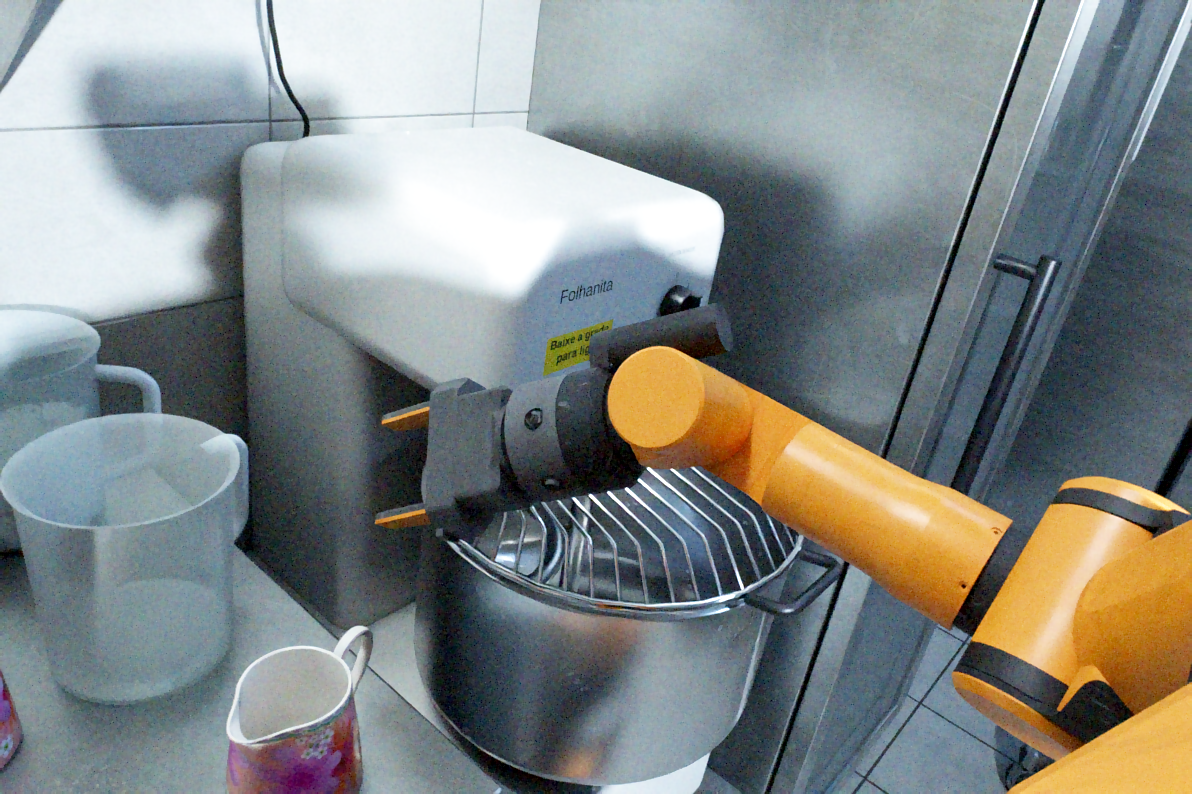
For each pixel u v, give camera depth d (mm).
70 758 585
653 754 844
